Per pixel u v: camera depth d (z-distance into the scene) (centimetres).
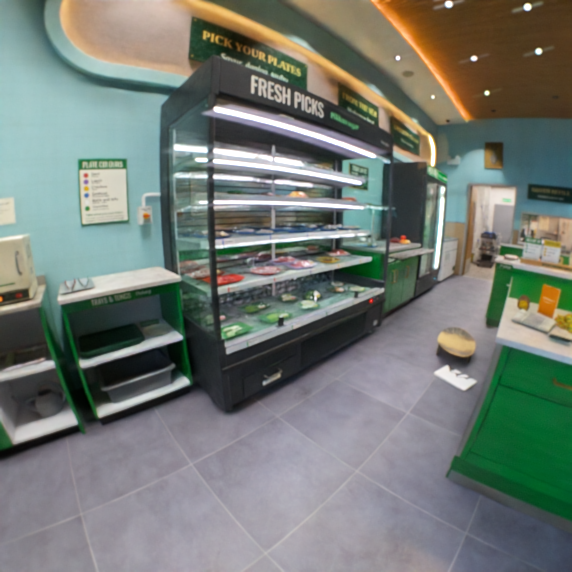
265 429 147.7
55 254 132.6
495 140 432.5
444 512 88.0
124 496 93.7
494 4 146.2
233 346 146.3
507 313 104.1
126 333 156.1
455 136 491.5
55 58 99.2
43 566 52.2
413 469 114.6
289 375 187.0
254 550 78.4
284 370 181.9
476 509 85.5
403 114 390.9
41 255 126.5
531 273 114.9
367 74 304.6
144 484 102.5
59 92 108.6
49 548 59.6
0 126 91.4
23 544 56.6
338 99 271.5
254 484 110.4
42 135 110.2
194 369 176.8
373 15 200.0
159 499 96.2
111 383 160.9
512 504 80.4
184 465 117.7
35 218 119.7
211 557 73.8
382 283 263.1
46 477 90.6
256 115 136.5
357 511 95.3
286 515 94.7
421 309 344.8
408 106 401.1
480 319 305.1
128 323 172.4
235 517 92.6
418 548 74.4
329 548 79.3
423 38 231.5
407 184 345.3
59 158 121.2
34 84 96.8
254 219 216.6
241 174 198.5
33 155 109.9
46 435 111.8
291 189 237.1
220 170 185.5
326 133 167.9
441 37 221.7
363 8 191.0
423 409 159.2
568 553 52.0
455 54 248.3
